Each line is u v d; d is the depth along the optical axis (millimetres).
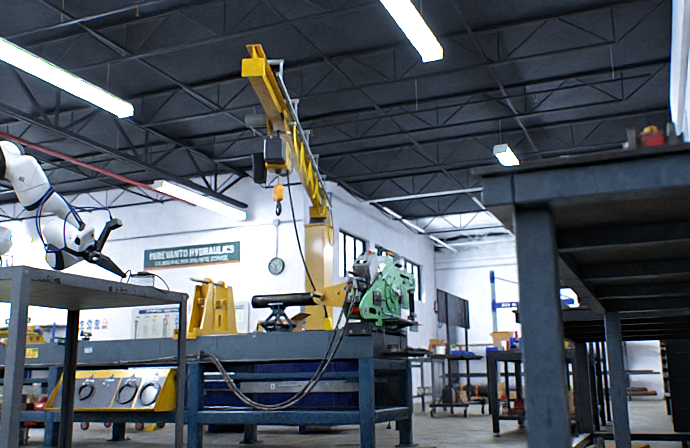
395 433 8063
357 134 11748
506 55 8989
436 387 19897
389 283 6266
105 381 6601
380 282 6102
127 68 9219
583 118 11322
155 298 2378
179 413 2433
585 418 5491
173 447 6729
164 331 13816
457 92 10199
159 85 9801
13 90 9791
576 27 7934
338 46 8712
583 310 3451
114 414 6570
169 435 8298
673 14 7859
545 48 8803
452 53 8917
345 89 8867
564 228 1576
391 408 6208
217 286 7141
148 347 6670
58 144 12020
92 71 9256
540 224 1158
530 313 1138
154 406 6172
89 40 8487
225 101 10270
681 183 1044
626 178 1074
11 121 10960
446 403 11486
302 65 9159
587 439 5199
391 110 10816
